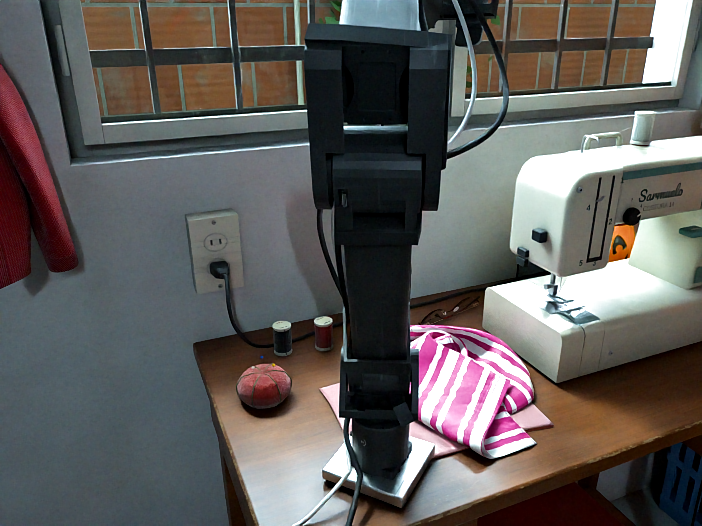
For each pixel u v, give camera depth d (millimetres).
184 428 969
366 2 387
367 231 414
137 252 837
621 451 664
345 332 573
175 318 895
